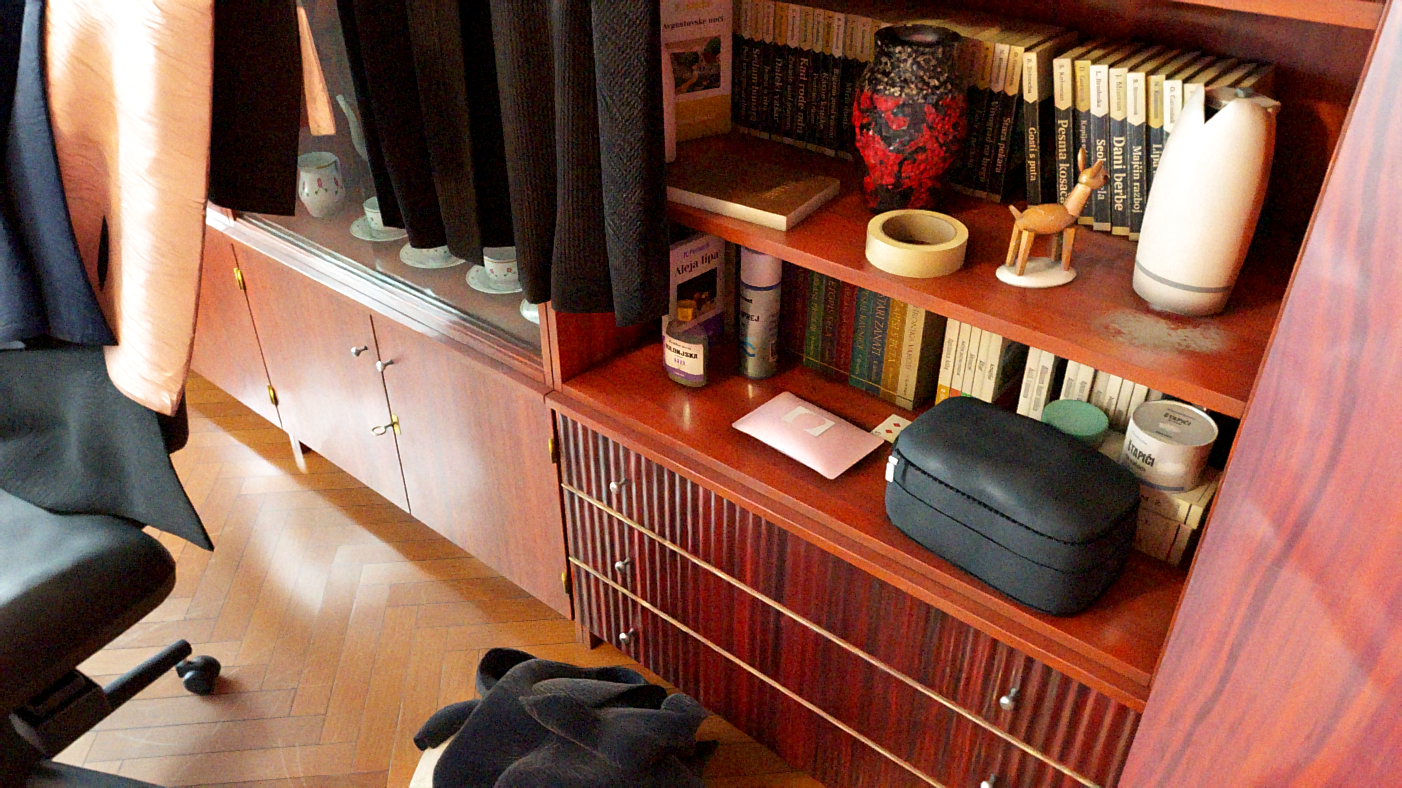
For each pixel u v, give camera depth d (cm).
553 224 125.5
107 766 164.6
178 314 120.4
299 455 231.6
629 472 149.8
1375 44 71.2
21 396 147.0
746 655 150.4
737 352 158.8
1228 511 77.2
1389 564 66.2
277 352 211.2
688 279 149.8
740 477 134.8
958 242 108.3
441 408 177.0
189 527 130.4
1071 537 106.7
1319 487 69.6
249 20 117.4
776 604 141.2
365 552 205.3
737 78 141.3
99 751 166.9
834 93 132.3
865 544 125.1
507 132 120.1
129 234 117.4
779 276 144.5
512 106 117.0
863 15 125.8
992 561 113.9
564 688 151.2
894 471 121.4
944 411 122.3
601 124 111.4
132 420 128.3
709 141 141.5
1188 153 94.4
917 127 111.7
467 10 126.6
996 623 114.9
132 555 131.7
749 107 141.6
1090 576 109.7
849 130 118.0
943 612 120.8
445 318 168.0
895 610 126.0
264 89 121.5
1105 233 116.9
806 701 146.7
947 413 121.9
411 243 143.3
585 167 116.5
